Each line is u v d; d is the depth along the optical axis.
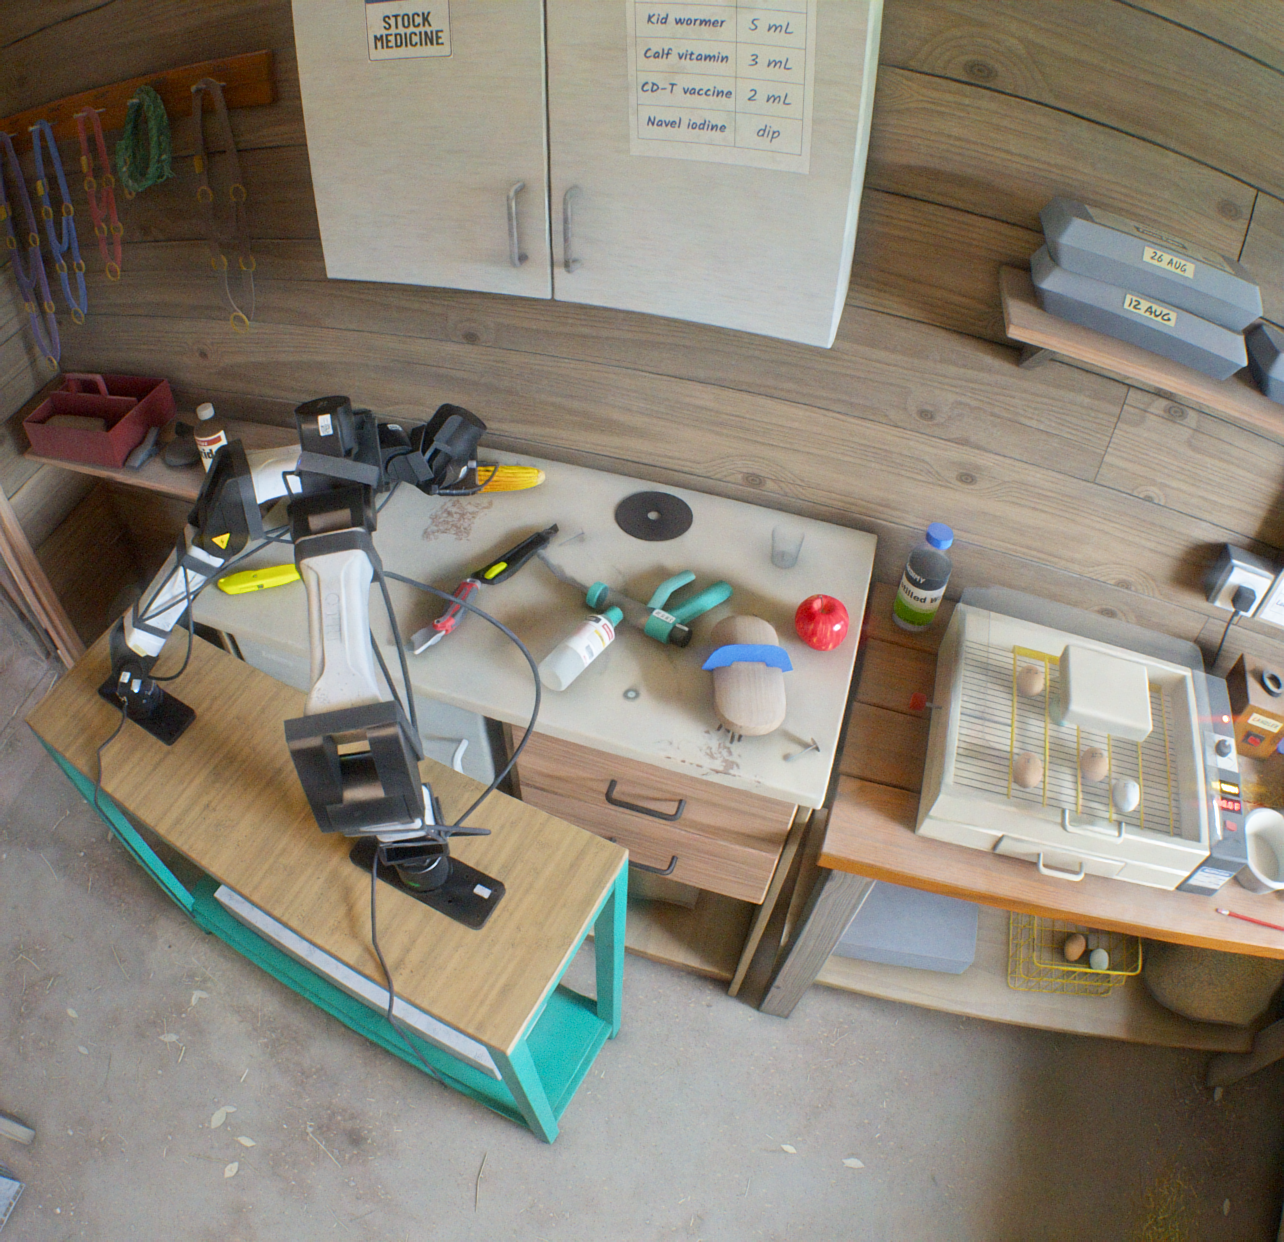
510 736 1.247
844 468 1.323
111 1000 1.646
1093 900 1.034
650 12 0.719
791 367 1.226
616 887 1.082
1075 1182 1.359
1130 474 1.124
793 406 1.276
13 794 2.013
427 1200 1.413
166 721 1.171
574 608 1.270
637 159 0.859
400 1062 1.624
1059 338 0.847
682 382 1.313
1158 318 0.811
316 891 1.012
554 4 0.738
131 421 1.586
